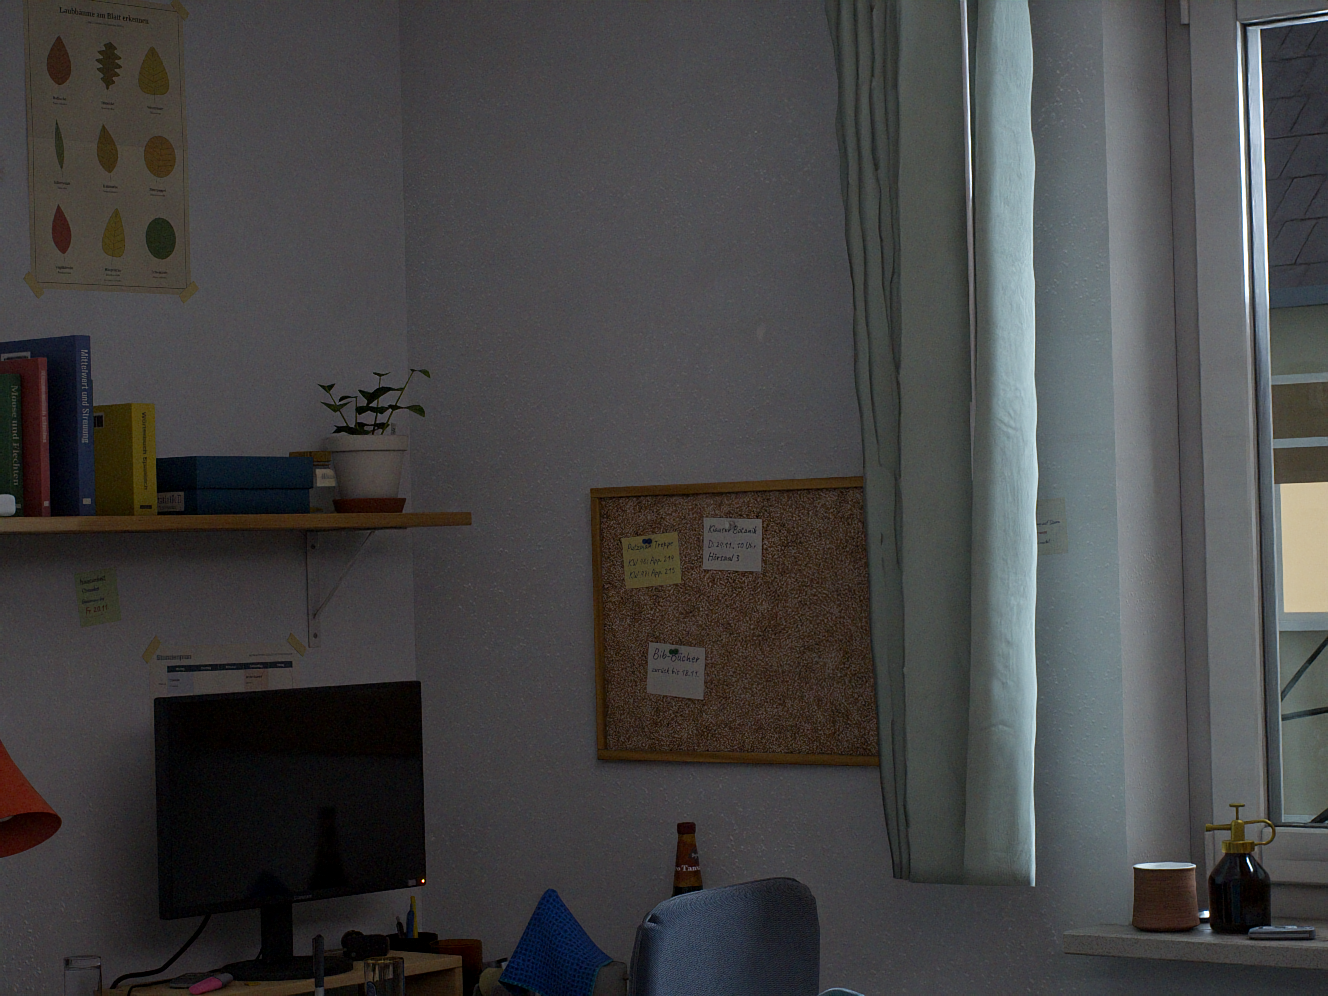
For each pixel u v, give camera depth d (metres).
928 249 4.229
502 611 4.966
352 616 4.978
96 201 4.608
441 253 5.043
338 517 4.651
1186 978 4.218
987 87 4.217
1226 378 4.338
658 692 4.757
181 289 4.728
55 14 4.560
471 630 5.006
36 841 4.211
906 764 4.225
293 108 4.915
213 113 4.788
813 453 4.594
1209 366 4.354
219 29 4.802
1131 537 4.307
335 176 4.979
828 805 4.580
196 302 4.750
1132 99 4.345
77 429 4.320
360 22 5.031
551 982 4.514
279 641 4.858
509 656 4.957
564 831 4.889
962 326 4.232
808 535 4.585
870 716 4.519
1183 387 4.401
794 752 4.602
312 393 4.927
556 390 4.895
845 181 4.315
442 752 5.046
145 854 4.641
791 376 4.617
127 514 4.462
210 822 4.467
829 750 4.563
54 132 4.550
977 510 4.164
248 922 4.791
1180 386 4.404
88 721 4.568
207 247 4.770
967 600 4.218
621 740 4.802
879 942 4.525
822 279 4.582
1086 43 4.308
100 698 4.586
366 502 4.797
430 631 5.061
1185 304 4.398
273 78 4.884
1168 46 4.413
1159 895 4.173
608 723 4.818
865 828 4.540
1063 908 4.336
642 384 4.790
